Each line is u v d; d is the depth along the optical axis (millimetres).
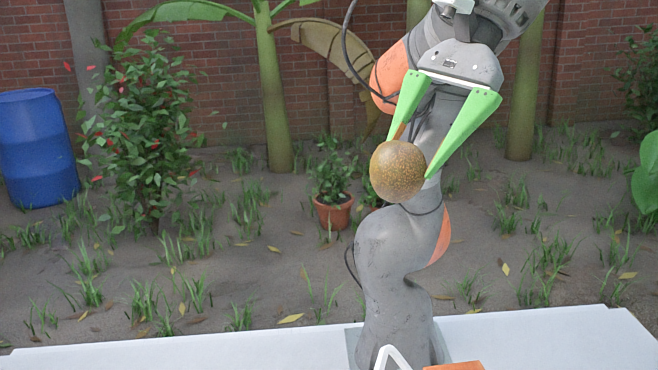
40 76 5351
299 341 1548
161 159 3604
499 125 5846
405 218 1247
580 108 5828
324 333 1577
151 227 3771
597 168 4481
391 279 1258
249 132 5704
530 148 4849
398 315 1298
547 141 4960
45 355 1546
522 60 4549
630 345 1464
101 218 3429
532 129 4782
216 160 5293
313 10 5270
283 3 4381
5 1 5069
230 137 5712
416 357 1334
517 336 1522
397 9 5315
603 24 5496
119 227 3574
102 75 4556
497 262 3260
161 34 5269
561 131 5514
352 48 3909
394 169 639
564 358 1430
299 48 5401
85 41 4410
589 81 5718
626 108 5306
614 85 5752
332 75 5406
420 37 889
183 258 3471
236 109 5600
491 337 1524
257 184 4311
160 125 3602
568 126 5239
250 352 1514
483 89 635
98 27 4442
